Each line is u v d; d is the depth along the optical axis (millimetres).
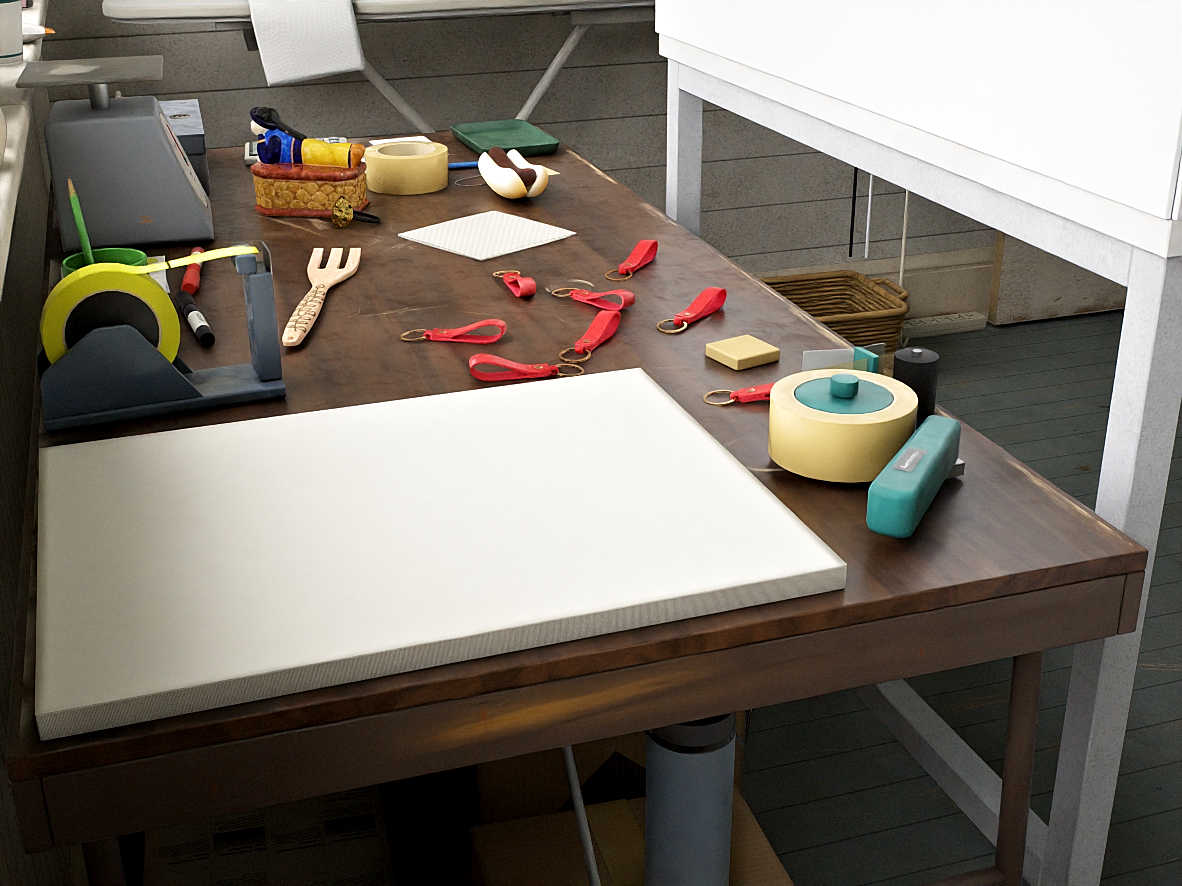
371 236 1727
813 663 936
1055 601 981
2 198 1182
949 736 1668
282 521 1004
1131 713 2084
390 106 3011
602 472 1071
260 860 1725
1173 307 1193
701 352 1353
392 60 2976
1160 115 1131
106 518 1011
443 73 3018
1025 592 972
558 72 2830
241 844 1751
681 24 2001
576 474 1069
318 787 856
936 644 963
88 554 962
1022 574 963
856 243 3481
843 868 1789
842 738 2036
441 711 862
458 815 1668
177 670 832
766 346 1331
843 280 3385
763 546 963
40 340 1403
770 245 3411
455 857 1724
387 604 898
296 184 1795
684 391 1264
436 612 889
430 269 1602
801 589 934
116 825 823
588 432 1139
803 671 936
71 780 803
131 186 1650
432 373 1311
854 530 1021
